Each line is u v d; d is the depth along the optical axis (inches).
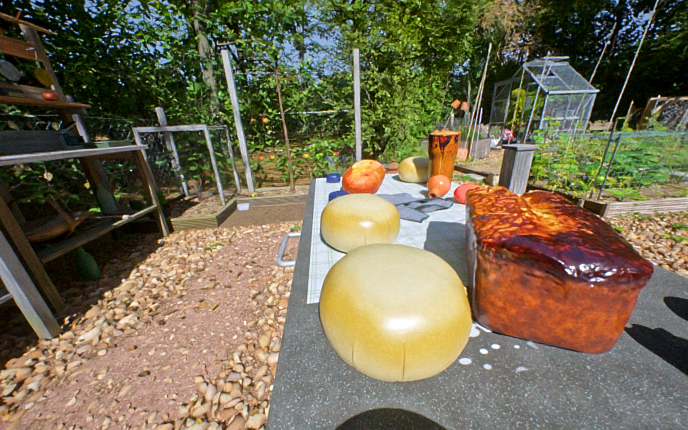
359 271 7.90
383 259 8.25
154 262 62.78
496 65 379.81
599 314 7.30
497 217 9.98
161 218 76.33
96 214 68.02
